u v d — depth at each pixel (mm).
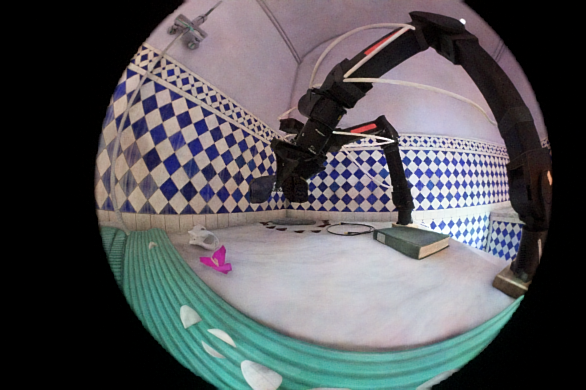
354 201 738
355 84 204
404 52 137
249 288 125
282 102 868
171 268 73
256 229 453
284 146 229
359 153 760
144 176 129
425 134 653
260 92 630
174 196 227
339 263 227
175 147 223
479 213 479
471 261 118
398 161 478
